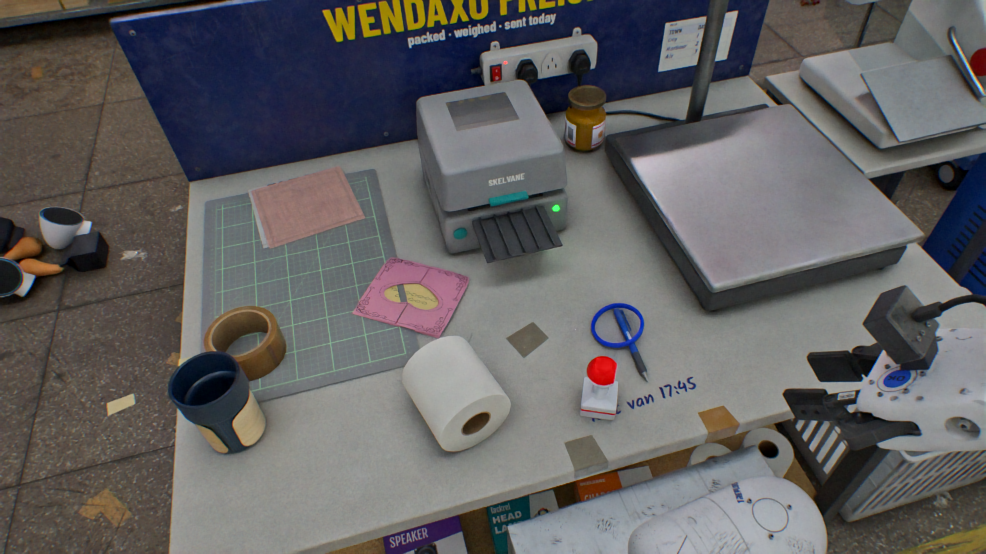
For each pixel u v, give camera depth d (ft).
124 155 8.490
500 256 3.134
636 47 4.121
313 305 3.252
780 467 4.366
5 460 5.659
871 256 3.169
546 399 2.871
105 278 7.052
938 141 3.999
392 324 3.158
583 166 3.932
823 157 3.511
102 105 9.275
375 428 2.798
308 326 3.165
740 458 3.085
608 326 3.128
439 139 3.242
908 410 1.587
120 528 5.235
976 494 5.237
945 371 1.590
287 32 3.457
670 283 3.298
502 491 2.603
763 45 9.891
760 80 9.264
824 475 5.217
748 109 3.992
